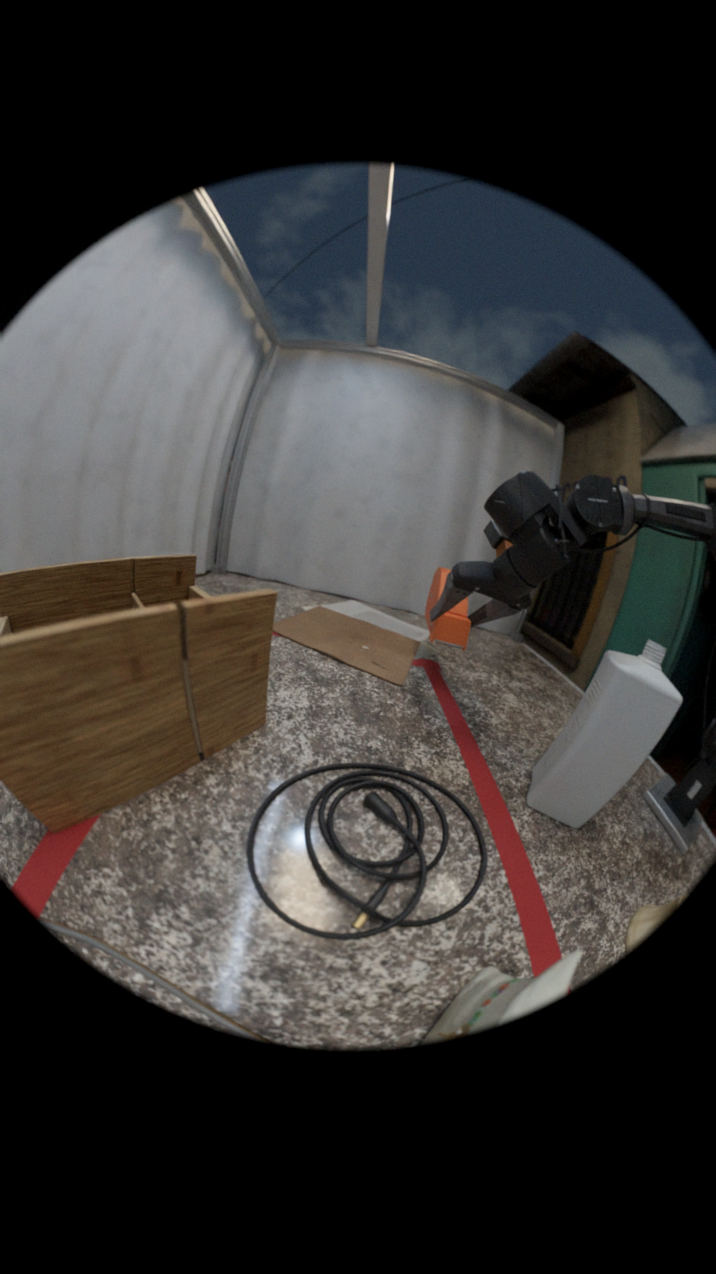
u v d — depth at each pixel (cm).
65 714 6.4
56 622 12.6
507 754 24.8
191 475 50.8
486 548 74.0
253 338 43.8
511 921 5.1
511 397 54.1
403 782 20.2
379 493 71.7
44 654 5.4
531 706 36.9
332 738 24.6
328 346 52.2
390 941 5.5
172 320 17.1
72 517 20.9
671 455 36.3
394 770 21.2
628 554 83.2
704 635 45.6
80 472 19.6
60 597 12.8
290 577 80.6
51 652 5.8
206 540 67.7
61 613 13.1
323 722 26.7
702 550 31.1
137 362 18.0
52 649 5.9
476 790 19.4
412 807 17.4
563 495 144.5
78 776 6.6
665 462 43.5
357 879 10.4
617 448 79.1
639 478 66.8
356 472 70.2
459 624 37.4
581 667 111.4
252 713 21.7
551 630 154.3
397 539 75.3
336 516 74.6
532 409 54.4
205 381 38.4
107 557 31.1
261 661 20.8
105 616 8.9
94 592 16.2
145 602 22.1
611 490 13.7
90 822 6.2
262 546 76.9
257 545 77.2
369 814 16.3
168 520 48.2
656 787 10.6
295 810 15.4
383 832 14.7
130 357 16.1
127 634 9.8
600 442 93.8
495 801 17.8
